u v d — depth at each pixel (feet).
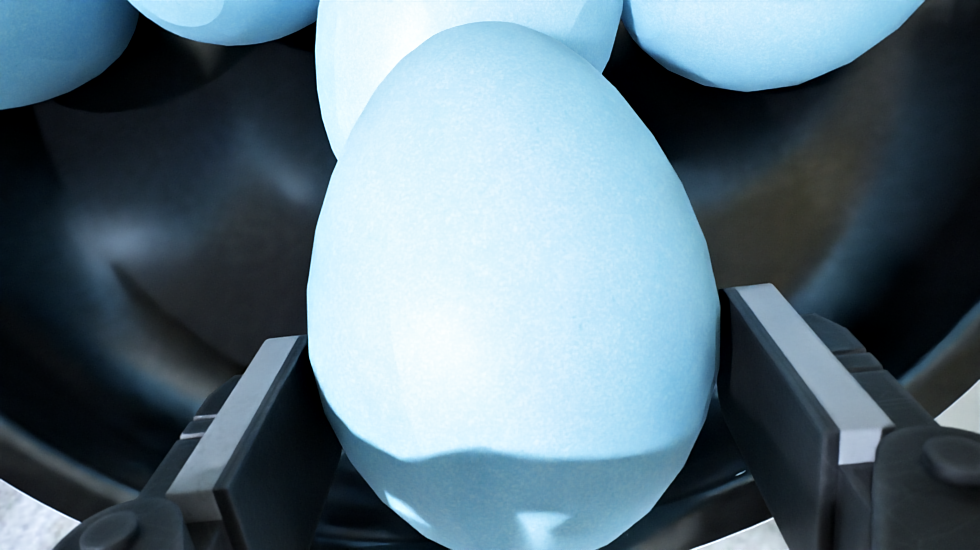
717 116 0.551
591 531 0.284
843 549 0.233
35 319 0.495
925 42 0.554
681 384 0.273
